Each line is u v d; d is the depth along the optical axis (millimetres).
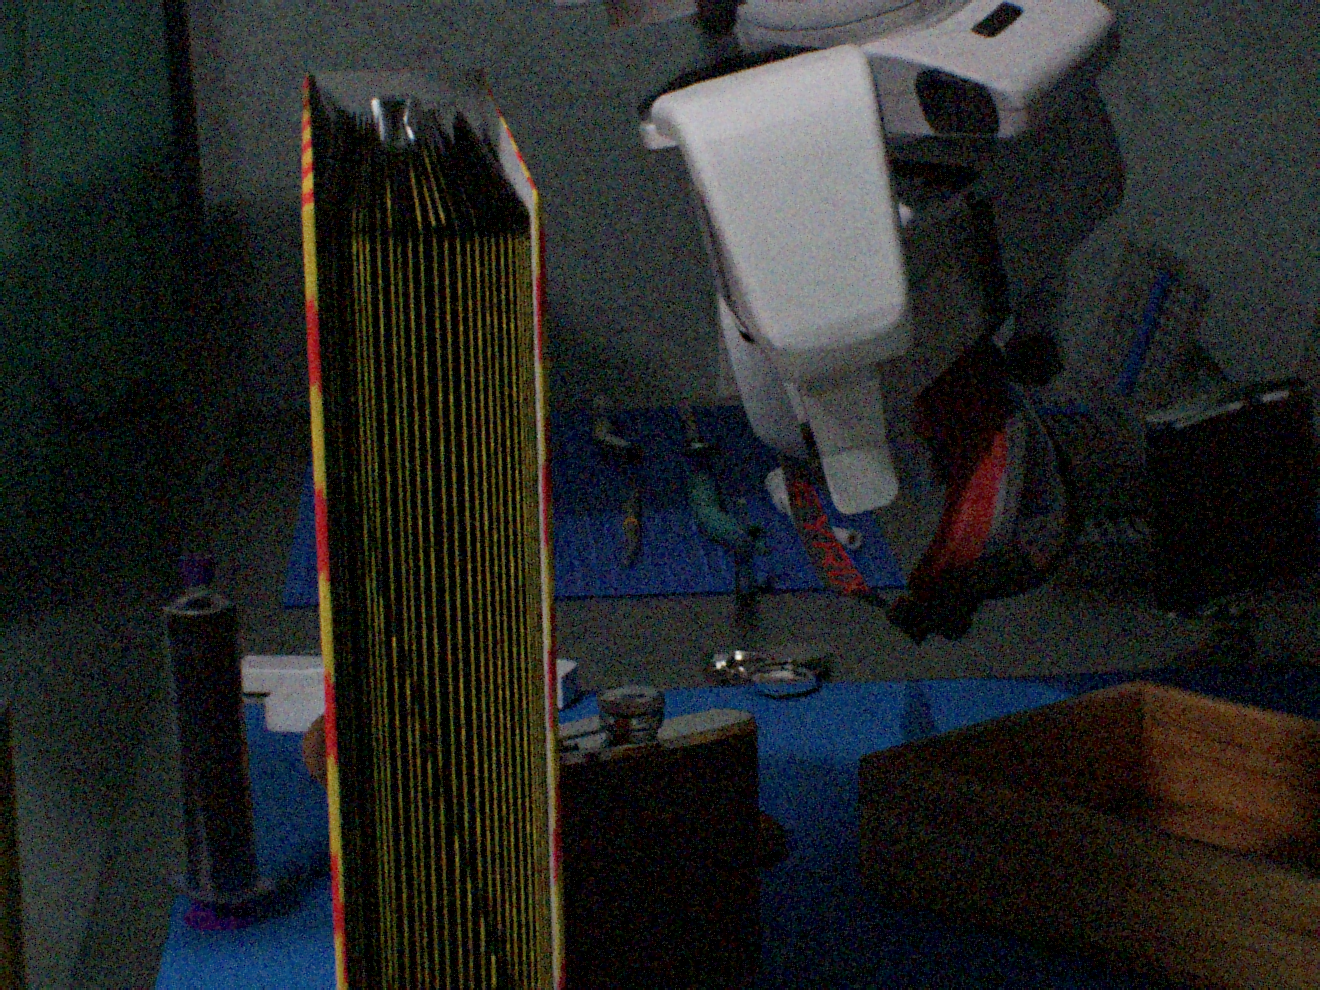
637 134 2287
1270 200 2321
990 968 1242
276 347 2301
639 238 2301
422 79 1095
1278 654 1639
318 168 1096
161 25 2178
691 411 2200
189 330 2295
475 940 906
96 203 2188
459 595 909
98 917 1314
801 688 1578
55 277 2194
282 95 2268
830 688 1594
